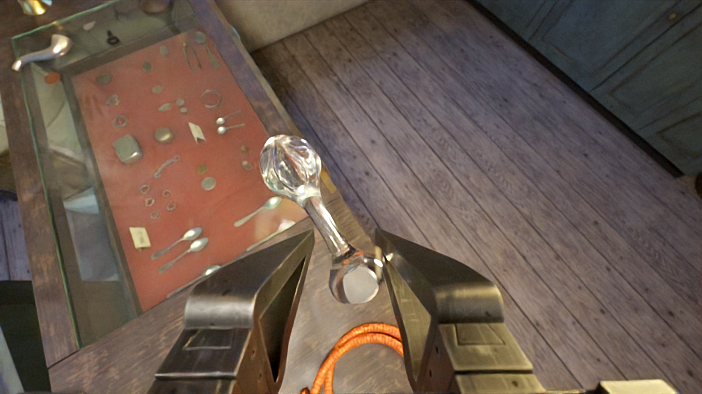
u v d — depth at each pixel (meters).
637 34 1.260
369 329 0.389
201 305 0.067
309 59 1.797
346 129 1.593
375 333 0.391
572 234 1.349
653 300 1.234
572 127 1.582
